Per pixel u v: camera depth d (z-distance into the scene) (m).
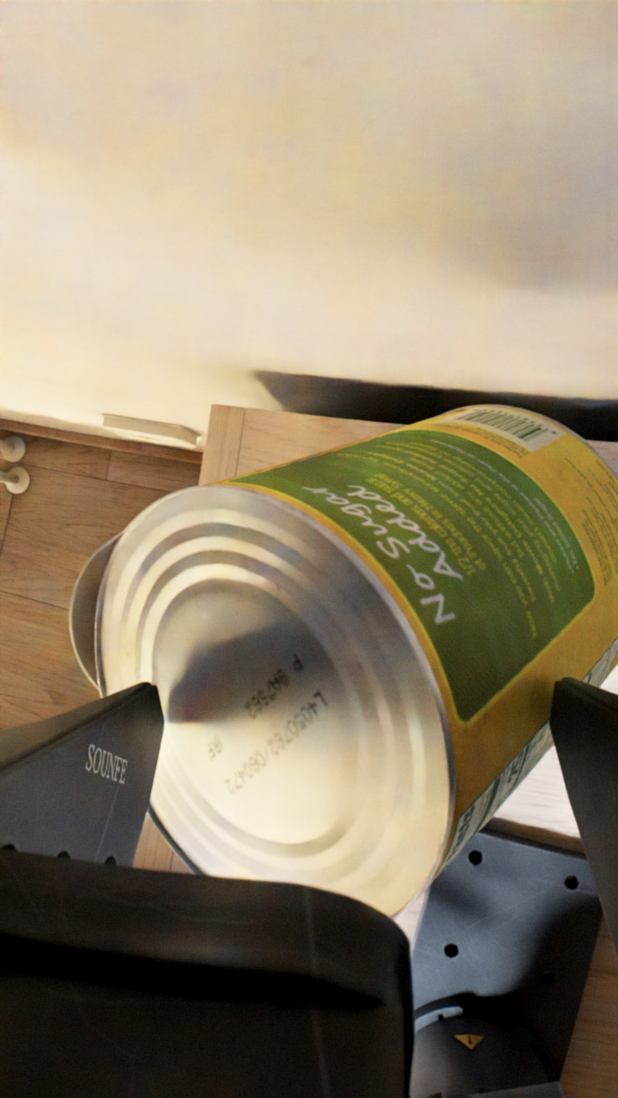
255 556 0.119
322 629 0.107
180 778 0.124
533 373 0.305
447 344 0.284
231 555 0.122
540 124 0.132
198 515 0.128
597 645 0.126
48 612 1.061
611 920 0.078
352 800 0.099
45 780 0.080
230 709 0.117
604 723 0.085
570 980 0.225
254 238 0.214
